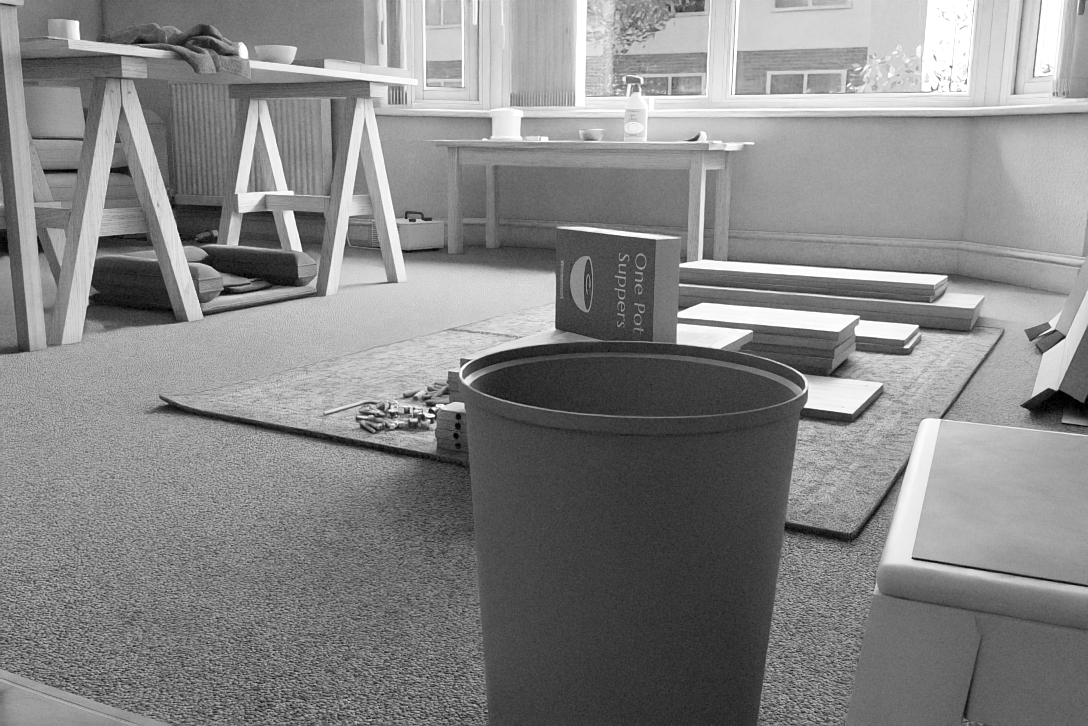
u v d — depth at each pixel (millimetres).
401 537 1142
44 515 1195
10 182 2058
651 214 4246
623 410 823
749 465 619
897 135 3745
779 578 1045
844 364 2068
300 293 2894
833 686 835
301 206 3196
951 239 3721
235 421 1611
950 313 2471
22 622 928
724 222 3947
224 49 2410
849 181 3853
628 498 603
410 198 4476
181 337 2305
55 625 923
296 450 1462
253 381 1854
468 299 2940
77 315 2225
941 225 3729
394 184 4443
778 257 4011
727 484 613
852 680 845
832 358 1942
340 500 1258
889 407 1724
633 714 642
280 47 2654
